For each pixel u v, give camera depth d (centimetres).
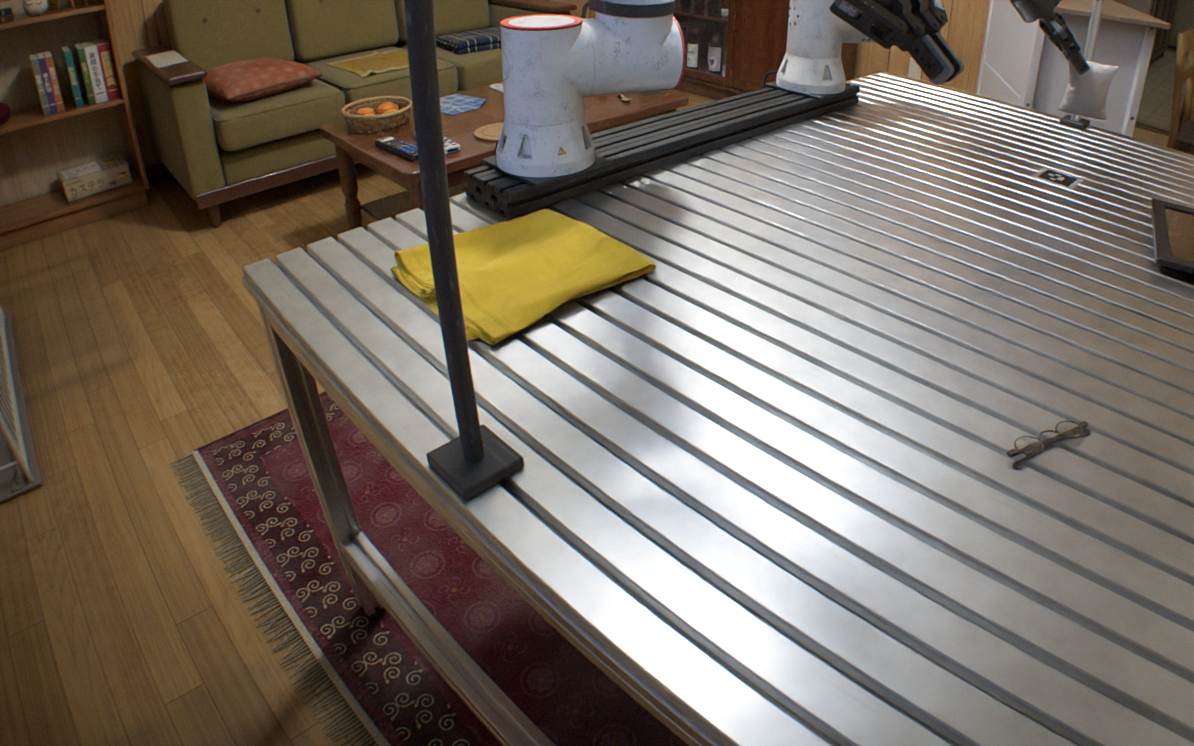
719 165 125.9
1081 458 62.8
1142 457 62.6
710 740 40.6
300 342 76.0
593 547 53.1
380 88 279.2
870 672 44.0
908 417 68.2
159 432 153.0
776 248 98.9
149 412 158.7
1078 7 219.5
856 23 57.6
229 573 121.2
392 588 101.1
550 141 104.9
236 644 108.0
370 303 82.1
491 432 62.2
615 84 107.3
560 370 72.9
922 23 62.1
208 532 128.8
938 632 46.7
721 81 407.0
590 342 78.2
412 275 86.6
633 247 98.5
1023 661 44.2
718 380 73.4
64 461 139.5
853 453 64.2
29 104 238.9
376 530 135.2
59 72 244.7
